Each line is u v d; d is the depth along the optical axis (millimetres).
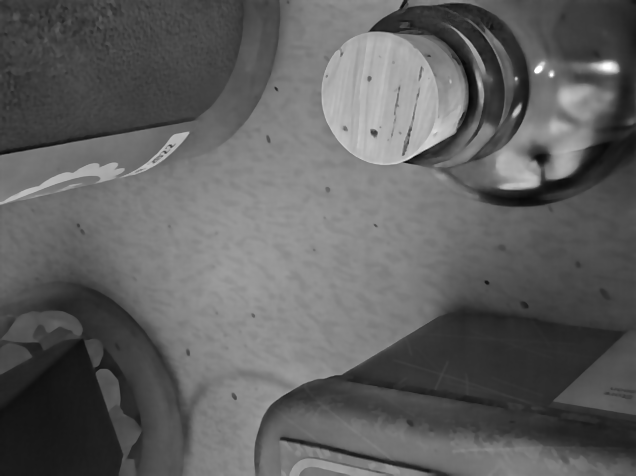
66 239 297
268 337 261
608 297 209
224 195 261
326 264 247
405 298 236
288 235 252
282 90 245
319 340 252
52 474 63
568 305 214
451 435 157
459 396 171
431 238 230
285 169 249
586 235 209
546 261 215
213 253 266
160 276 279
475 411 162
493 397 172
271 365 262
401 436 162
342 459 168
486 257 223
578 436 150
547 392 173
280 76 245
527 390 174
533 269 217
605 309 210
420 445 160
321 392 174
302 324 254
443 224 227
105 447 71
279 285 256
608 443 147
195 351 276
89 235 291
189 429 282
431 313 233
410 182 230
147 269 281
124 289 287
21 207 306
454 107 113
